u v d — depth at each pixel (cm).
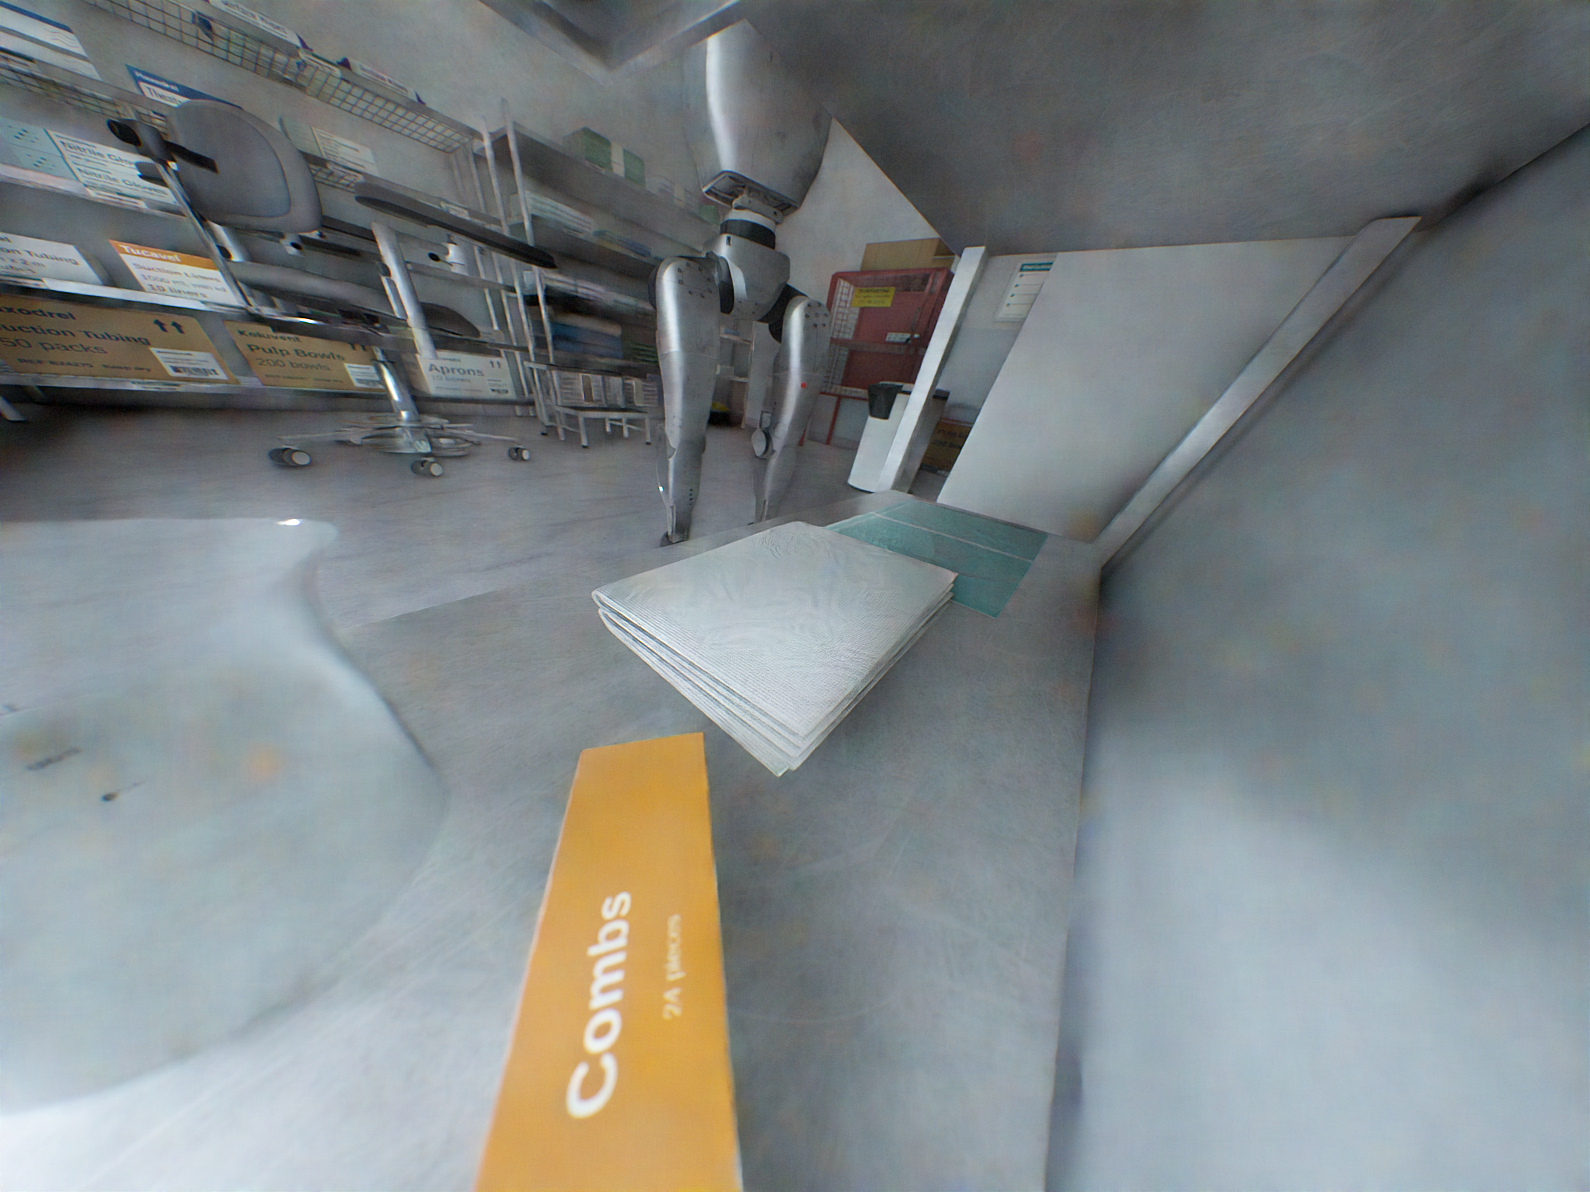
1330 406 39.0
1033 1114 13.0
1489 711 13.3
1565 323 20.7
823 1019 14.3
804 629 26.8
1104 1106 16.0
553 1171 9.0
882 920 17.2
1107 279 70.1
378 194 82.8
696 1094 10.2
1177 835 21.5
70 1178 10.0
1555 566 14.3
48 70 94.7
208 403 159.0
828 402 298.5
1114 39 28.9
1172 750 26.5
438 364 177.9
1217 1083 13.3
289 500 90.8
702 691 25.2
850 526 66.0
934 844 20.5
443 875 16.6
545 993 11.4
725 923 16.4
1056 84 33.5
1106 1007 18.7
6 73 107.7
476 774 20.7
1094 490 83.8
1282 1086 11.9
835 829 20.5
